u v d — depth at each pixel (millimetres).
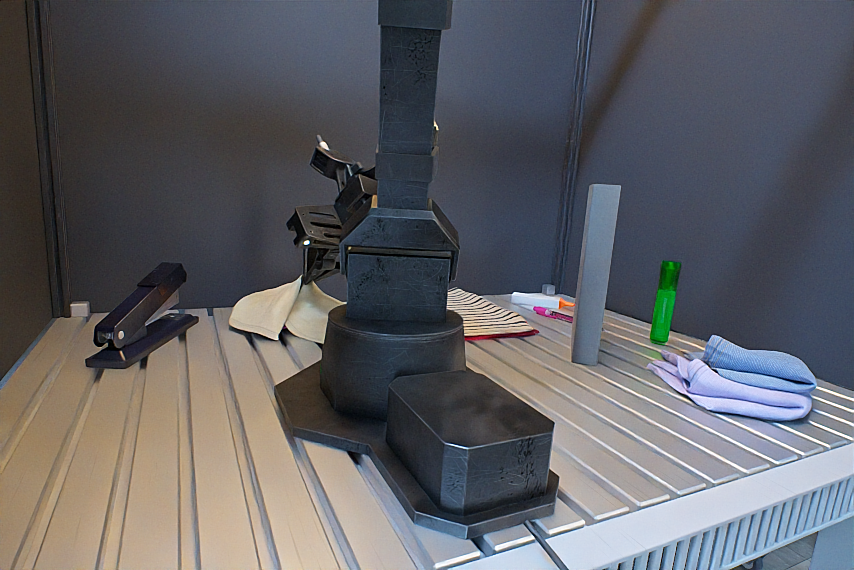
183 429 429
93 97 653
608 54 902
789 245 643
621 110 880
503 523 309
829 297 605
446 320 462
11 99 530
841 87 585
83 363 525
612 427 466
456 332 441
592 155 946
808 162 620
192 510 328
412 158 385
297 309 691
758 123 672
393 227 417
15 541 274
